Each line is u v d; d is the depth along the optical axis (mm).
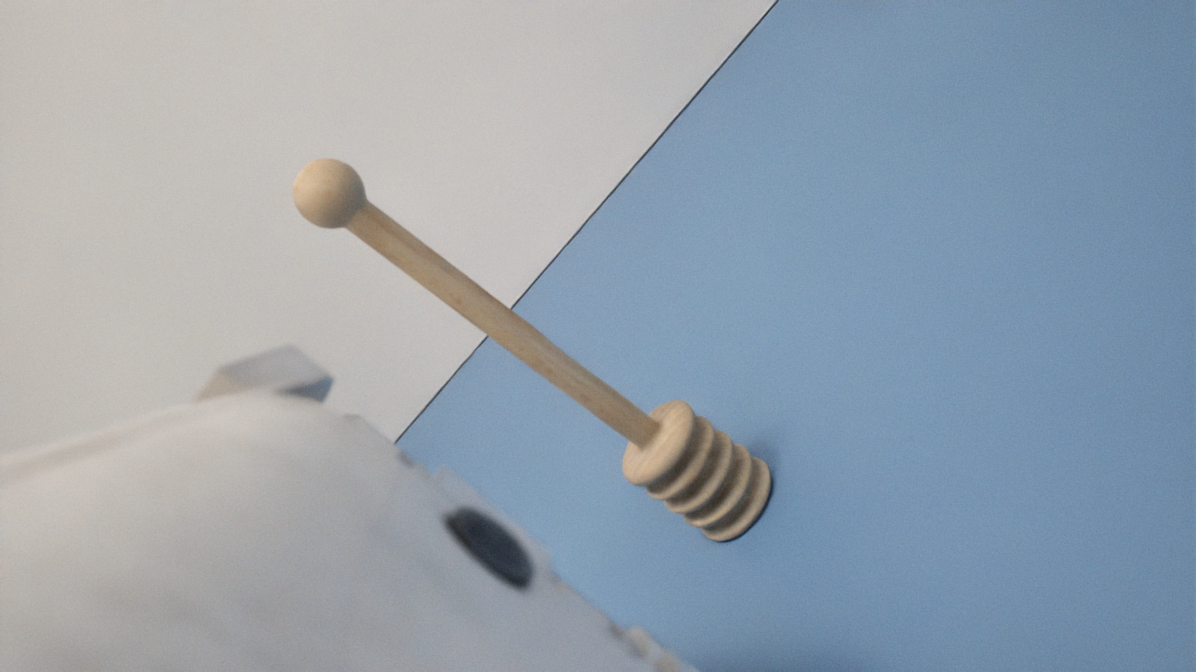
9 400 457
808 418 180
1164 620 99
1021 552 120
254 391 50
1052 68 187
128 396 462
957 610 122
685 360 245
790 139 285
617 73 413
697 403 224
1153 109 153
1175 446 111
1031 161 173
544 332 380
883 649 129
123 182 416
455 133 419
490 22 400
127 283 437
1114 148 155
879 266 194
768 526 169
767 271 238
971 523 130
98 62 394
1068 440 125
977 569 124
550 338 367
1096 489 117
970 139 196
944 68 228
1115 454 117
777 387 197
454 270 156
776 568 159
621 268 347
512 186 432
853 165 236
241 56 398
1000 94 197
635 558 201
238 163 417
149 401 464
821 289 208
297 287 444
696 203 322
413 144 420
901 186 208
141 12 387
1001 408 139
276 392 51
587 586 211
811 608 146
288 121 411
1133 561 106
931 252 181
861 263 201
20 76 394
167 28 390
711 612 166
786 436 182
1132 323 129
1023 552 120
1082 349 133
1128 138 154
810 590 148
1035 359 140
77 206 419
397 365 467
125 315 443
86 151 409
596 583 209
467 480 339
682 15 405
